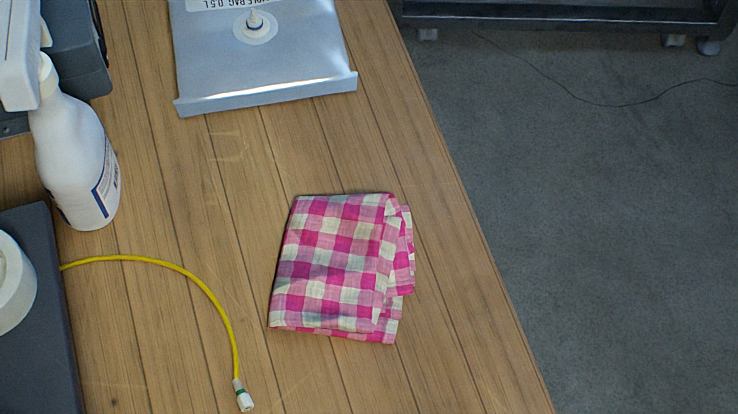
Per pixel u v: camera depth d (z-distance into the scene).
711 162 1.849
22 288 0.580
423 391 0.716
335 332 0.729
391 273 0.751
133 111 0.838
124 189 0.799
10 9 0.606
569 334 1.671
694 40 1.999
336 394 0.714
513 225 1.776
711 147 1.867
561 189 1.815
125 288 0.754
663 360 1.648
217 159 0.814
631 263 1.740
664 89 1.935
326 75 0.848
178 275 0.760
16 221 0.628
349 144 0.823
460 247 0.775
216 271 0.762
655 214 1.791
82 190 0.717
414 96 0.849
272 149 0.820
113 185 0.766
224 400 0.710
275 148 0.820
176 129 0.829
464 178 1.825
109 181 0.754
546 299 1.703
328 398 0.712
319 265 0.744
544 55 1.973
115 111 0.837
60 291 0.611
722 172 1.839
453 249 0.774
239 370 0.722
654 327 1.678
